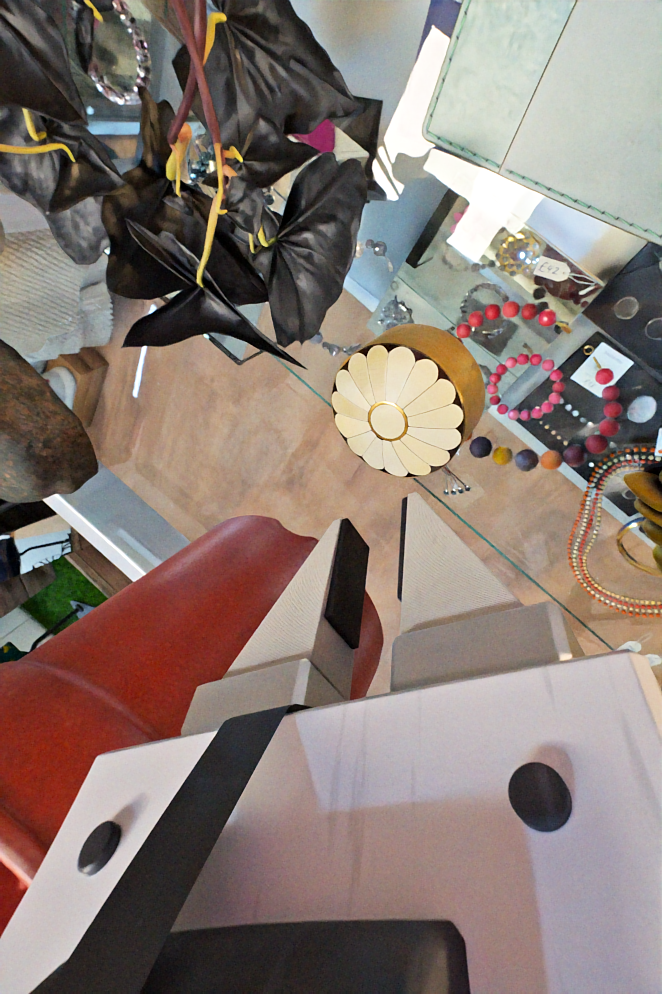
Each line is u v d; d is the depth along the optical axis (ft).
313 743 0.257
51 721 0.555
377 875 0.201
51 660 0.648
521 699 0.220
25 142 0.663
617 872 0.169
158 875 0.213
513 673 0.230
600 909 0.166
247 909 0.218
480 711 0.225
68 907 0.266
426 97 1.205
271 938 0.182
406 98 1.224
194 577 0.768
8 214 1.743
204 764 0.267
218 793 0.241
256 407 4.926
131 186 0.613
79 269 2.473
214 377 5.000
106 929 0.205
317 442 4.770
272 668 0.352
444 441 0.581
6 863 0.461
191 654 0.657
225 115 0.601
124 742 0.553
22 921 0.277
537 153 0.478
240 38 0.550
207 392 5.146
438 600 0.332
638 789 0.180
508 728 0.214
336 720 0.259
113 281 0.587
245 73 0.571
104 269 4.429
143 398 5.665
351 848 0.212
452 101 0.493
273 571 0.795
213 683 0.372
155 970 0.191
